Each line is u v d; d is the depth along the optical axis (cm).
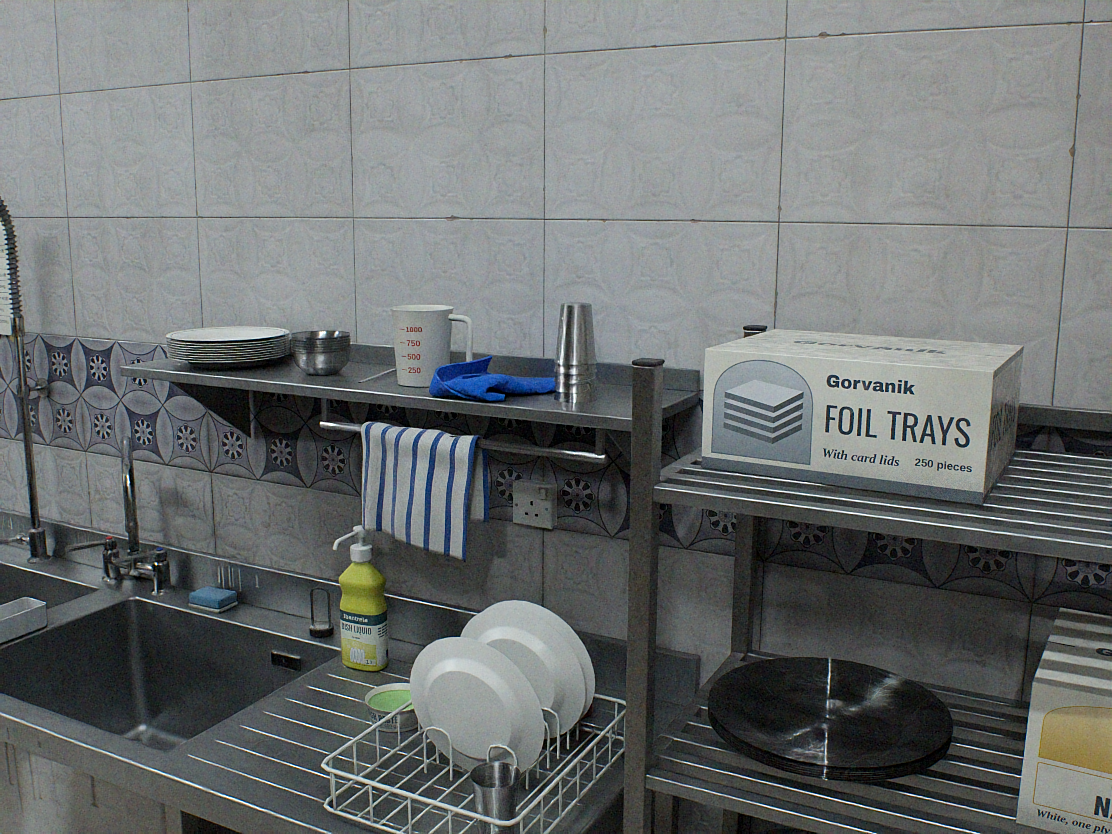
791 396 140.5
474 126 201.5
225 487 248.8
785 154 175.1
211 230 237.4
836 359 136.7
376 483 190.3
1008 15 155.9
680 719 163.4
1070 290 158.3
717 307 185.1
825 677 170.0
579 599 208.3
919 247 167.6
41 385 272.7
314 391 192.6
